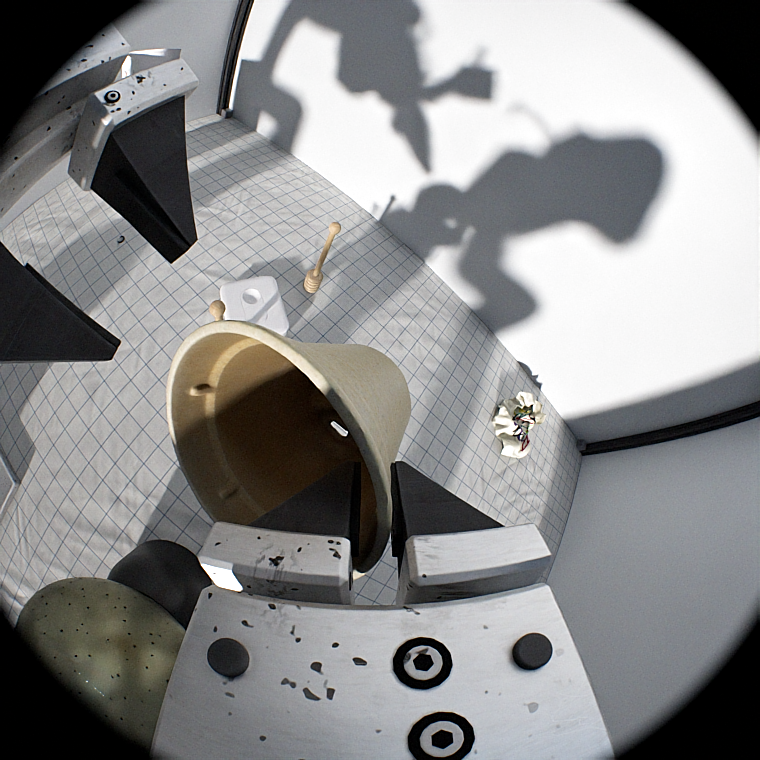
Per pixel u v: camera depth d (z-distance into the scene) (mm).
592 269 287
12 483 94
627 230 222
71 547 123
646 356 306
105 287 207
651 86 83
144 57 101
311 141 354
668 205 165
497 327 454
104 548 145
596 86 124
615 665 154
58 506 129
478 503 351
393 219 408
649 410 355
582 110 156
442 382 381
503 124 220
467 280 421
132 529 168
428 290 424
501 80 176
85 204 198
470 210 332
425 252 425
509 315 422
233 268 290
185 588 135
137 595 78
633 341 309
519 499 389
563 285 330
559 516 428
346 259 370
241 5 131
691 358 250
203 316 260
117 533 158
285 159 380
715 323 195
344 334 334
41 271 157
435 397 368
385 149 319
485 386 419
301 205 364
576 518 421
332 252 362
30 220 141
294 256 333
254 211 325
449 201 338
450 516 61
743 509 138
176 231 51
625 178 182
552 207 265
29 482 114
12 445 110
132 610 64
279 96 298
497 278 388
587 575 315
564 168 220
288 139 366
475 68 177
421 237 408
